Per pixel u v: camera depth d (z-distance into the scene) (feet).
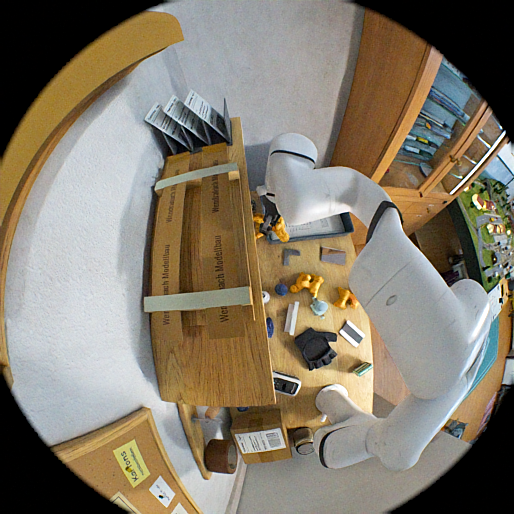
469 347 0.212
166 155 1.301
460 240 2.652
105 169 0.614
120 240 0.774
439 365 0.253
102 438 0.257
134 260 0.887
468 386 0.265
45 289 0.301
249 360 0.854
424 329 0.318
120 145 0.693
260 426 1.467
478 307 0.259
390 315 0.411
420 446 0.213
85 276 0.517
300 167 0.776
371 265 0.473
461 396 0.257
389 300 0.423
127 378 0.615
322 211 0.794
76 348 0.388
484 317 0.233
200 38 0.867
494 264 1.949
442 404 0.283
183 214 1.066
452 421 2.188
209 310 0.826
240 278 0.940
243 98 2.007
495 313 1.737
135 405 0.583
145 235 1.020
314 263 2.276
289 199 0.753
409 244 0.438
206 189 1.008
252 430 1.455
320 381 1.884
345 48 0.994
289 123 2.548
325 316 2.097
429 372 0.271
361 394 1.772
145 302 0.852
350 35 0.725
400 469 0.202
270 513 0.585
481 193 2.600
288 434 1.692
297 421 1.745
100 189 0.601
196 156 1.242
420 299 0.349
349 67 1.327
